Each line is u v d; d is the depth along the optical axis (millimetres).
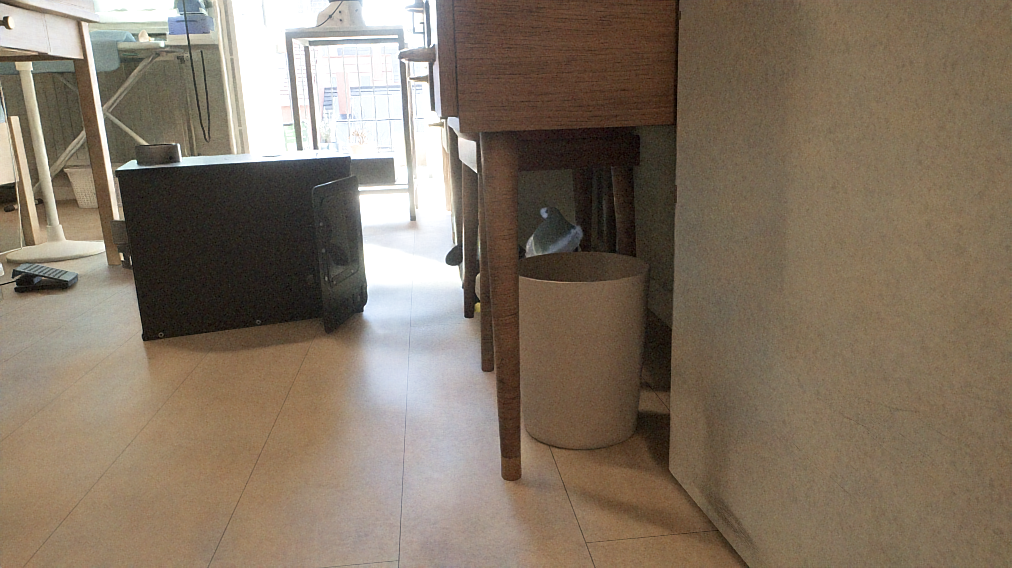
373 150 5638
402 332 1481
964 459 418
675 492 845
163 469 944
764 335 628
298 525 805
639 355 959
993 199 385
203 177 1456
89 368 1335
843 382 524
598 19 750
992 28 377
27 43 1806
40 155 2379
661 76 771
